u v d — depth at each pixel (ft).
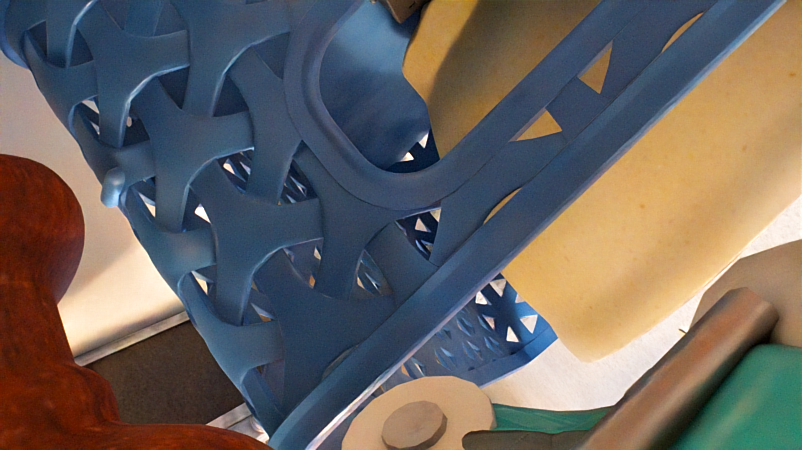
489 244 0.456
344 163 0.491
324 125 0.497
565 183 0.446
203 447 0.326
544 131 0.768
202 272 0.626
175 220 0.531
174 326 1.284
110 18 0.561
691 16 0.435
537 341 1.305
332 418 0.474
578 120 0.448
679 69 0.433
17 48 0.607
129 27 0.557
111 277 1.067
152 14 0.550
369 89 1.100
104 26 0.561
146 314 1.226
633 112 0.439
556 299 0.851
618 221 0.749
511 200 0.452
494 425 0.167
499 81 0.798
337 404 0.475
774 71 0.691
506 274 0.917
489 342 1.202
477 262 0.457
